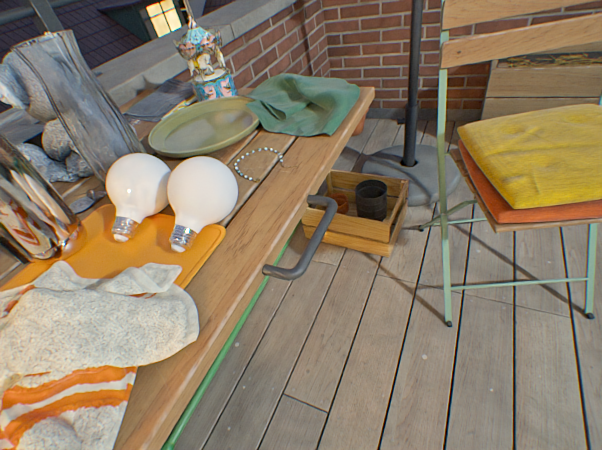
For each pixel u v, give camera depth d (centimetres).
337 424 87.6
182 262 35.9
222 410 96.0
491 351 93.8
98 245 40.9
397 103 194.9
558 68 126.9
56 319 23.5
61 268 35.0
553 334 94.1
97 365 23.5
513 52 77.5
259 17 124.0
